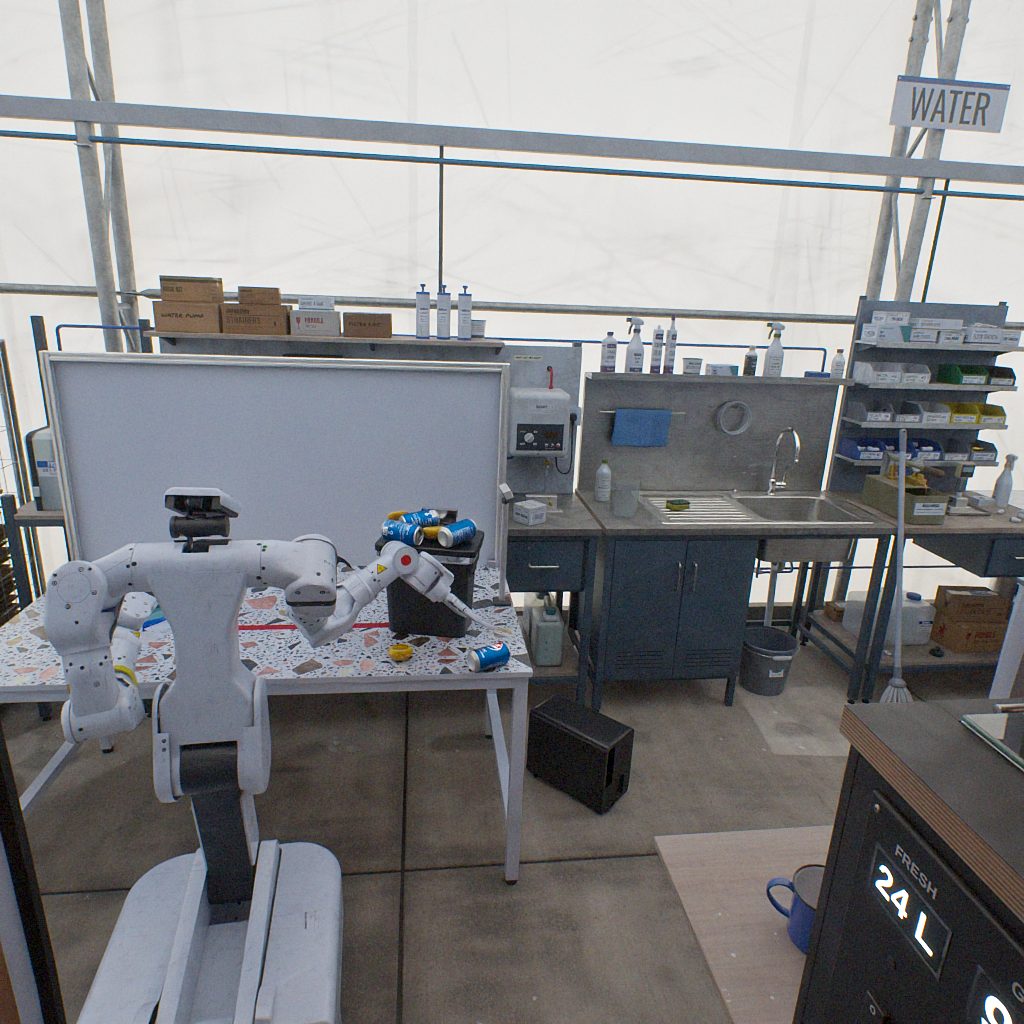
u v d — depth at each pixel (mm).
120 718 1425
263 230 3317
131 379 2451
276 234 3329
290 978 1520
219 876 1699
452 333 3564
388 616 2330
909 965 476
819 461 3615
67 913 2092
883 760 493
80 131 2831
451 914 2140
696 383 3413
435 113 3262
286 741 2925
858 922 531
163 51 3061
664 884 2281
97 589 1380
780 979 875
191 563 1436
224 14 3049
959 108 3198
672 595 3074
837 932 569
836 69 3416
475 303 3416
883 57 3426
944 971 444
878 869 506
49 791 2587
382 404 2576
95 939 2013
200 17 3041
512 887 2246
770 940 929
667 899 2224
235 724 1509
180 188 3223
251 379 2497
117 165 3113
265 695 1588
